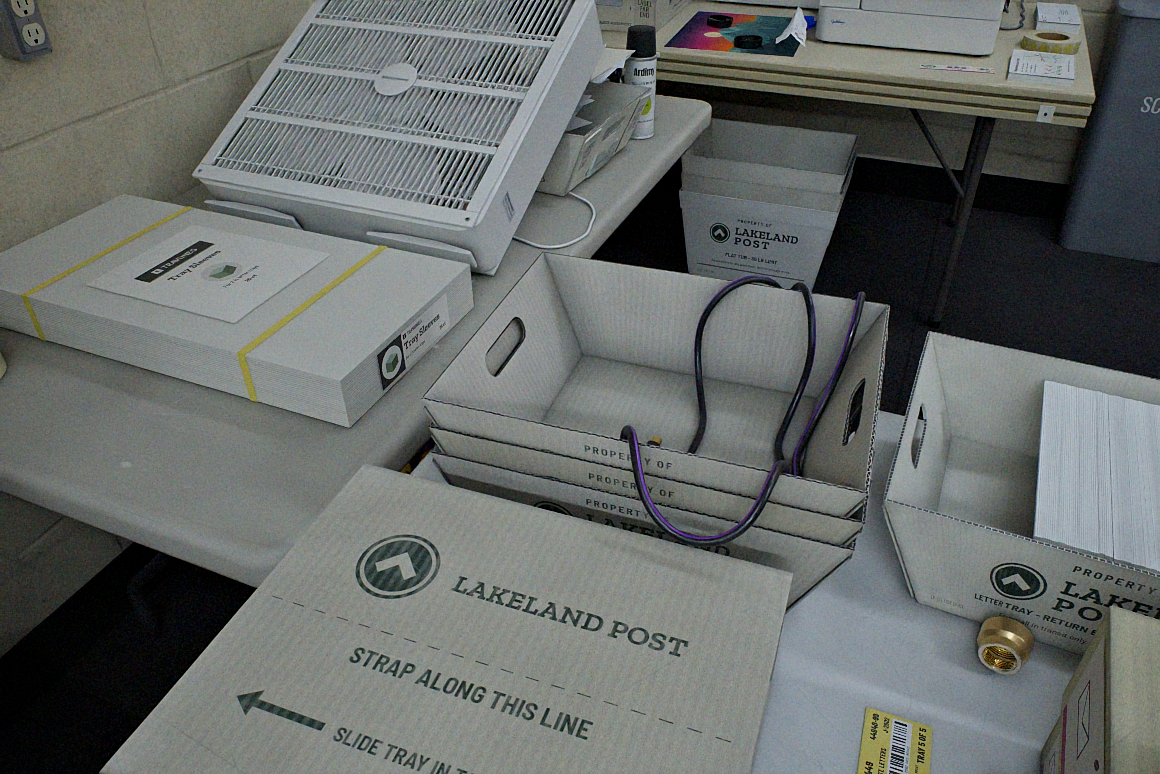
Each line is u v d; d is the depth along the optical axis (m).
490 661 0.585
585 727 0.543
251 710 0.557
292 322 1.065
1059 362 0.889
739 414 0.913
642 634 0.601
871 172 3.244
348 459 0.960
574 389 0.952
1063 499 0.742
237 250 1.221
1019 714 0.696
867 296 2.654
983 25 2.143
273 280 1.149
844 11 2.251
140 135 1.480
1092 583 0.683
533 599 0.628
